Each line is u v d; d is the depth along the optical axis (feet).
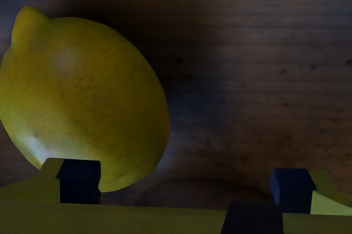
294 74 1.009
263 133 1.120
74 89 0.847
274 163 1.172
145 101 0.903
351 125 1.067
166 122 0.962
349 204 0.475
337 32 0.936
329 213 0.491
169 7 0.959
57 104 0.848
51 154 0.885
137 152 0.914
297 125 1.090
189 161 1.213
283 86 1.032
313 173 0.541
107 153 0.887
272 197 0.567
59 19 0.926
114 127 0.876
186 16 0.965
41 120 0.860
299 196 0.509
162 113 0.944
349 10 0.905
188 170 1.233
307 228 0.375
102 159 0.891
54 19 0.929
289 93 1.040
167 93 1.091
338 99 1.030
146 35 1.007
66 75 0.848
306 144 1.120
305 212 0.513
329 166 1.151
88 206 0.397
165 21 0.979
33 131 0.870
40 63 0.855
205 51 1.008
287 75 1.013
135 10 0.974
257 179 1.215
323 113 1.059
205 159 1.200
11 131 0.904
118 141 0.886
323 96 1.032
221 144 1.161
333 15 0.916
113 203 1.360
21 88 0.861
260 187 1.231
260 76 1.025
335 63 0.978
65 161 0.546
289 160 1.159
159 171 1.251
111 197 1.345
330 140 1.102
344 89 1.013
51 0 0.990
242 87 1.050
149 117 0.913
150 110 0.913
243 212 0.378
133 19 0.988
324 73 0.997
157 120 0.931
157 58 1.038
